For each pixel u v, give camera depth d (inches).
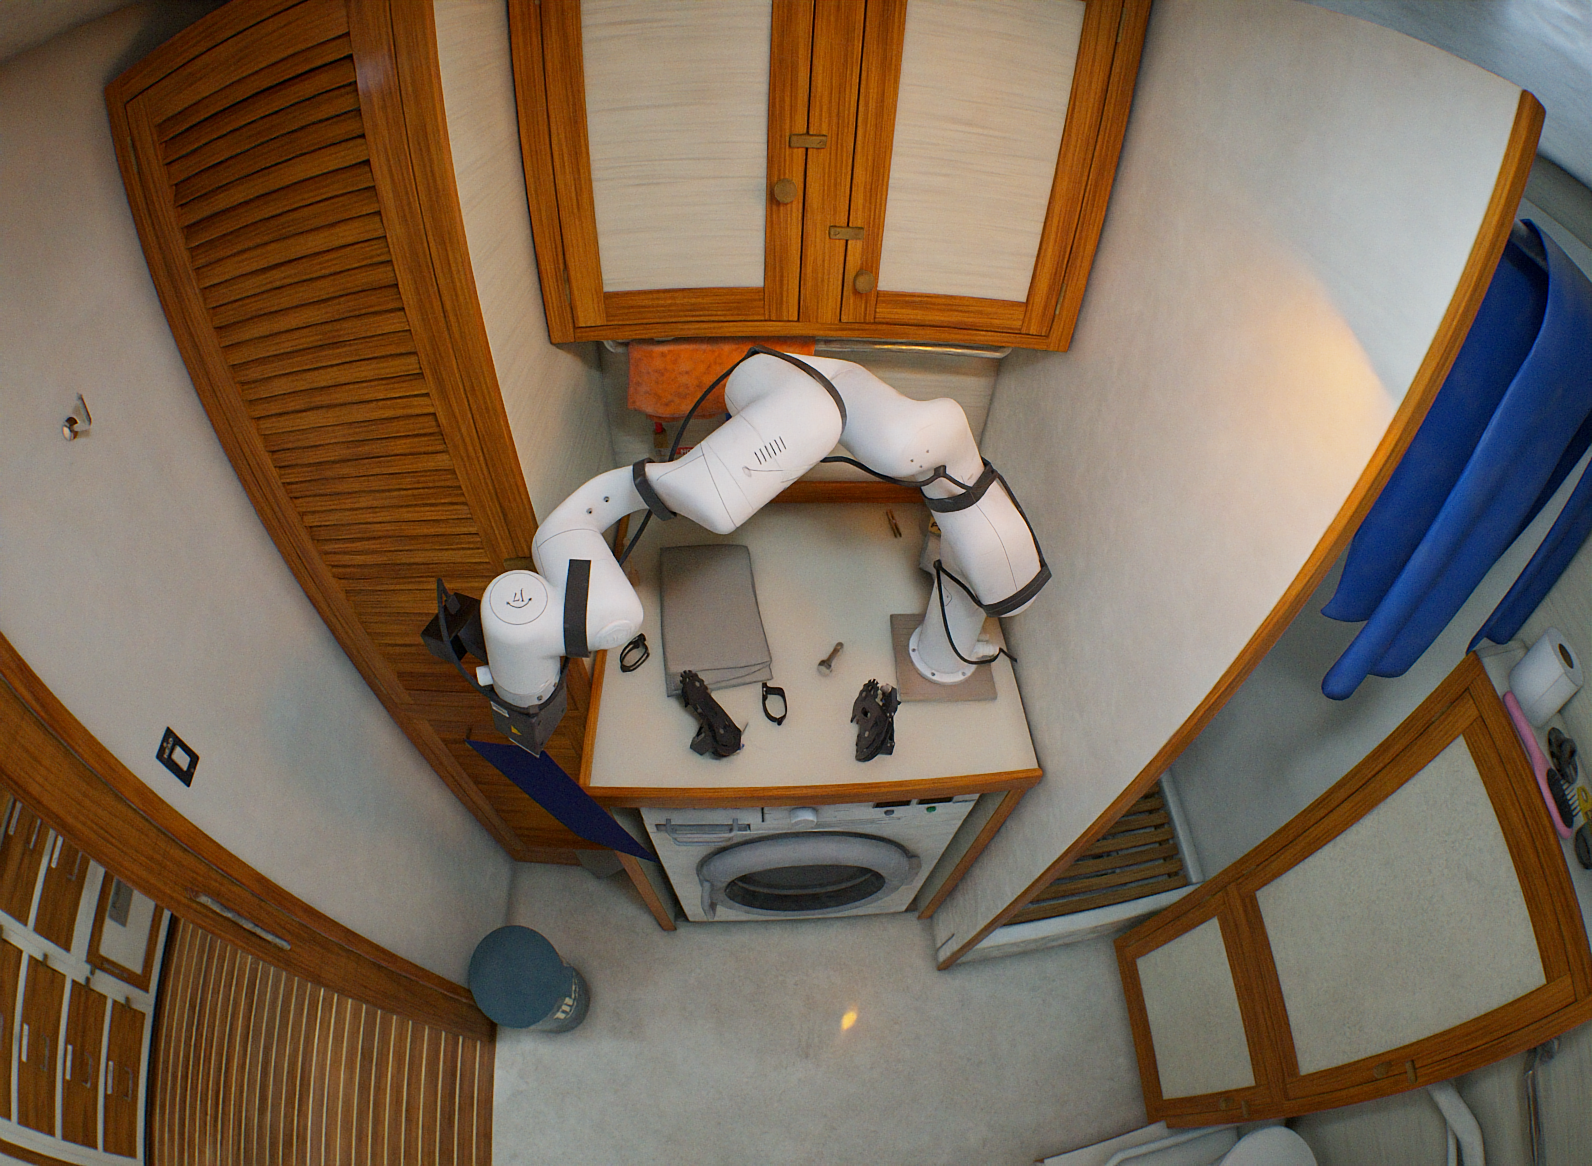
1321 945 32.86
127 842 15.86
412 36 14.23
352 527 29.62
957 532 30.63
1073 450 34.98
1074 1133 48.79
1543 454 13.23
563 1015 49.34
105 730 15.39
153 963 41.84
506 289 25.22
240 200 16.27
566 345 35.09
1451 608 19.02
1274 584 19.16
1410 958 24.35
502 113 21.70
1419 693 33.69
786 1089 52.56
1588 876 13.62
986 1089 52.70
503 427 26.27
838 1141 49.16
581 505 24.03
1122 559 30.03
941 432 25.70
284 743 29.37
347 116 15.85
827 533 51.87
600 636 22.69
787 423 23.23
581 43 21.32
